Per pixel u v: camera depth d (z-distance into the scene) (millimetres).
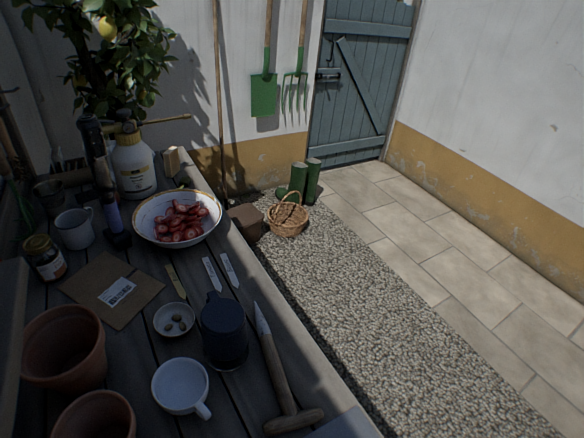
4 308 258
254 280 753
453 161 2500
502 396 1358
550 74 1717
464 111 2293
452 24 2158
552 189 1872
